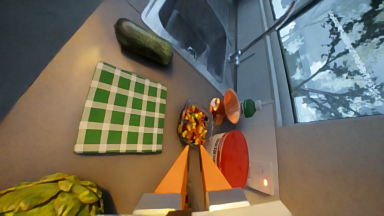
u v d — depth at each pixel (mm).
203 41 695
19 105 114
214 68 594
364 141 193
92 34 178
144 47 213
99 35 185
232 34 670
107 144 167
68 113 144
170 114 273
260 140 385
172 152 261
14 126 110
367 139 191
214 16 562
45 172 121
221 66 543
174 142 269
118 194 173
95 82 164
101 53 184
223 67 525
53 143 130
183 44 559
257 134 403
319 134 256
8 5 500
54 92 137
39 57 563
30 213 76
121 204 173
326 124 250
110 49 196
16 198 75
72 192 107
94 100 161
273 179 310
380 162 172
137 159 204
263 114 406
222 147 278
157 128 233
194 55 608
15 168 106
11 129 108
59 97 140
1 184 99
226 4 709
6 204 71
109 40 196
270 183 291
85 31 171
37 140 120
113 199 167
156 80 259
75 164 142
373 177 174
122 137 185
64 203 92
